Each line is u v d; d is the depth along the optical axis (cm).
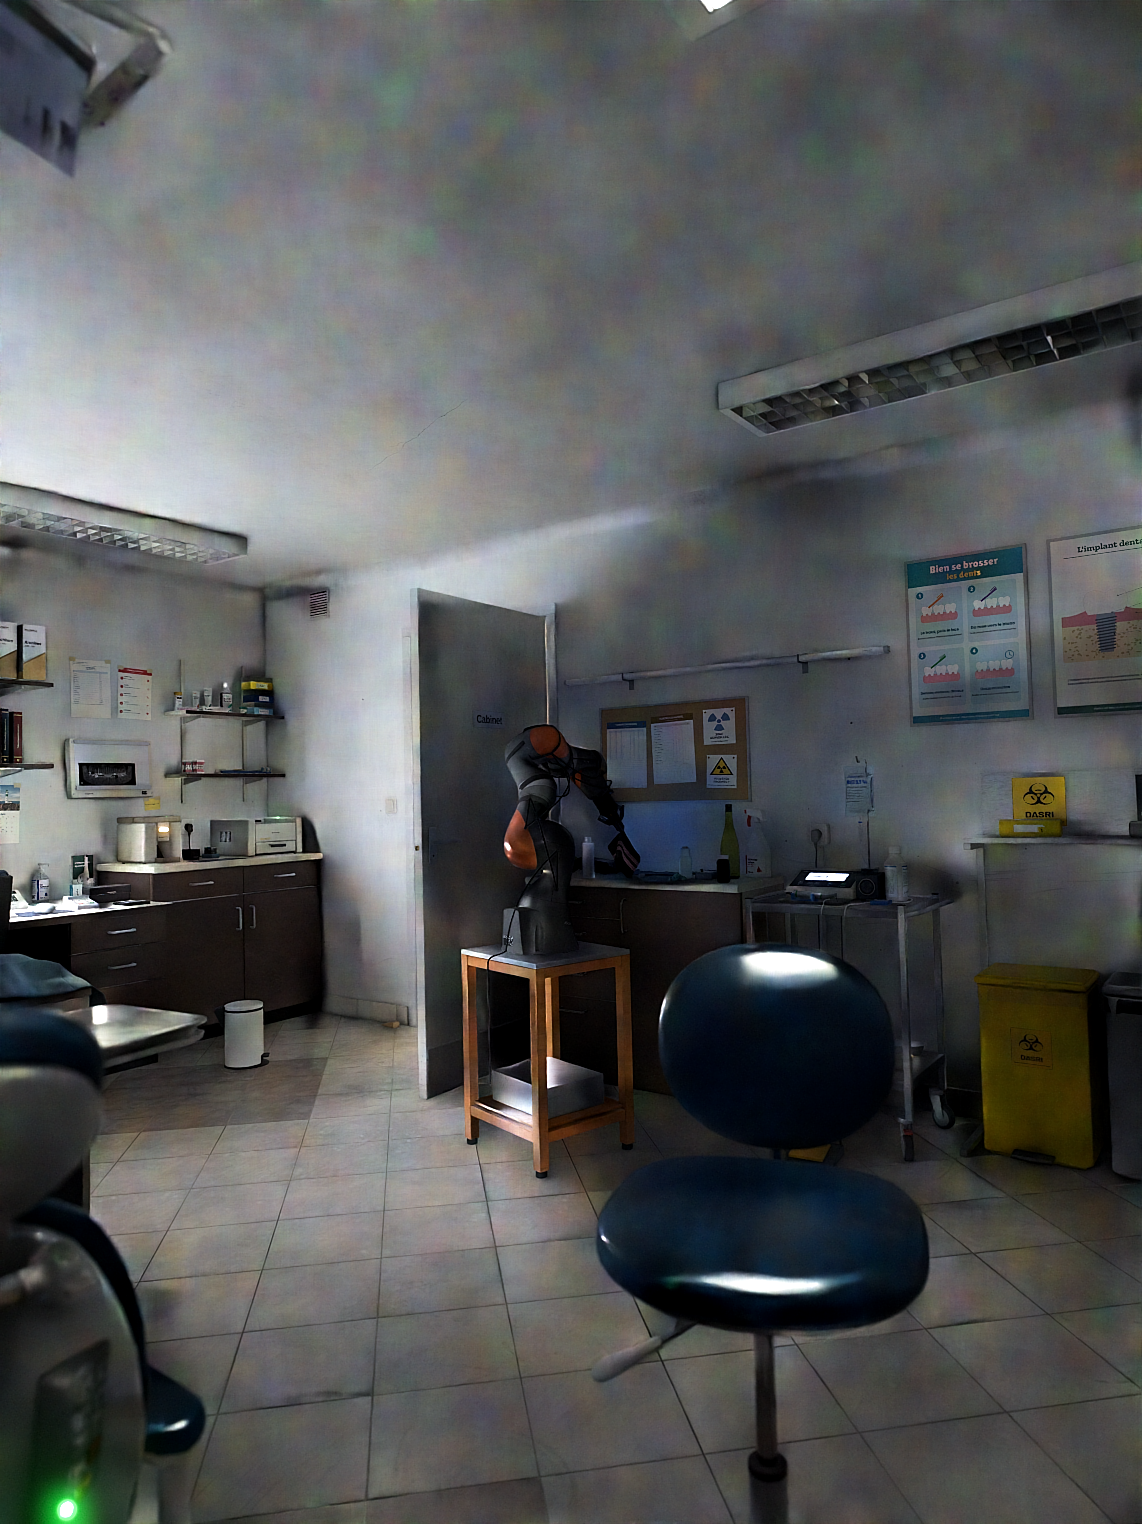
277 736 586.6
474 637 425.3
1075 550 336.3
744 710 407.8
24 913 424.3
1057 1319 220.2
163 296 246.1
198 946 491.9
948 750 361.0
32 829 479.4
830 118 186.6
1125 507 329.1
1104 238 230.2
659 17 161.2
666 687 431.1
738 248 230.7
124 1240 271.5
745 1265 115.4
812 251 232.7
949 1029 359.1
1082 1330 215.5
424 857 393.0
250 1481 174.1
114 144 189.0
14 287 240.1
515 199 209.6
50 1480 78.3
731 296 253.1
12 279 236.5
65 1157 67.4
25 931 443.7
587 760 385.3
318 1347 216.2
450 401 316.0
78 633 502.1
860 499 381.9
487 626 433.1
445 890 402.7
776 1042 150.3
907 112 185.5
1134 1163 294.7
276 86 174.7
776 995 151.5
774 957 153.4
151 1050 159.2
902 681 371.3
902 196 211.9
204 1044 489.2
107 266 231.8
